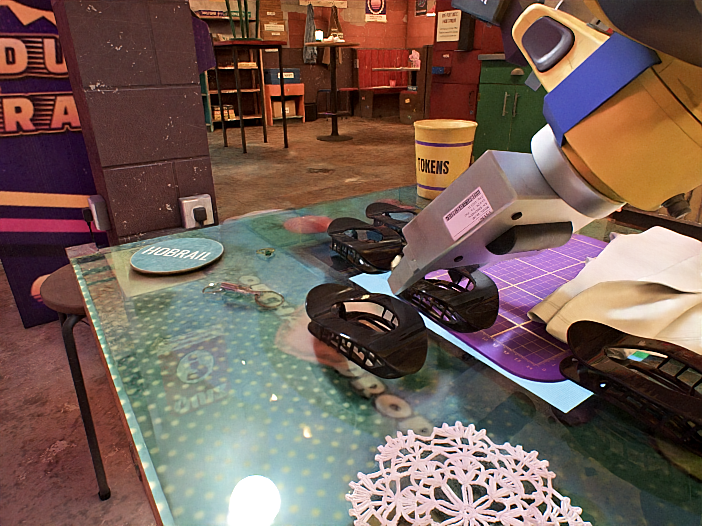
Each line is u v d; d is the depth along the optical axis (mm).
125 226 1342
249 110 6888
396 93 7593
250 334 362
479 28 3265
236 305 406
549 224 299
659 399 236
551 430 266
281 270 472
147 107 1271
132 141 1278
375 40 7702
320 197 3217
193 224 1414
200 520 216
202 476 239
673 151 211
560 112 238
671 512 217
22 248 1573
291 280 451
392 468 232
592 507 220
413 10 7747
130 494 1021
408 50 7981
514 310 374
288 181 3652
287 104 6849
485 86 3213
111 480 1056
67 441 1166
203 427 271
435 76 3709
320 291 354
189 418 278
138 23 1194
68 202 1605
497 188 243
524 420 273
